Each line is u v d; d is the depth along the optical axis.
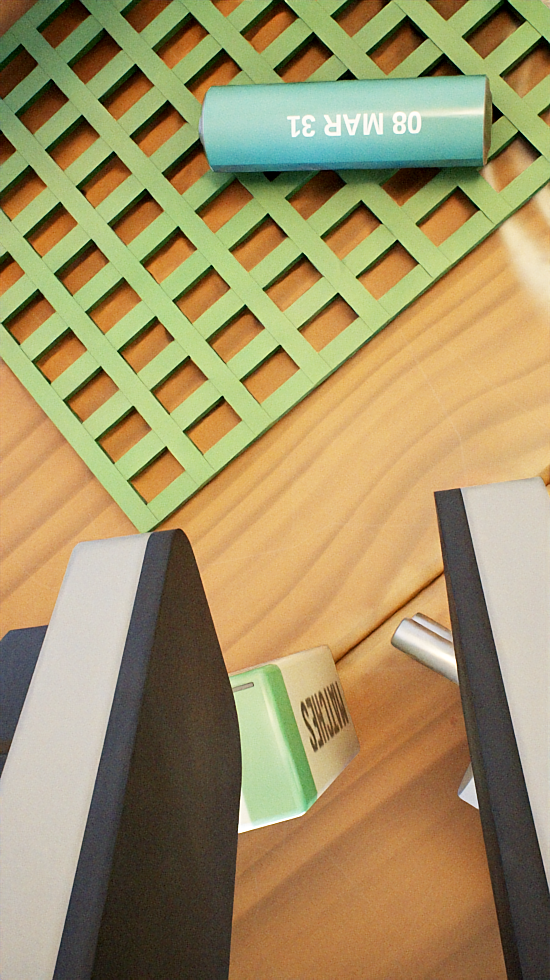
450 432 0.193
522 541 0.062
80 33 0.209
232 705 0.081
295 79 0.204
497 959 0.185
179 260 0.206
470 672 0.054
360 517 0.196
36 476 0.209
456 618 0.060
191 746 0.066
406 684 0.192
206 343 0.199
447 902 0.188
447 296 0.195
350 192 0.195
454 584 0.060
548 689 0.052
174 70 0.204
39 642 0.069
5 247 0.209
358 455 0.196
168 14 0.205
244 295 0.198
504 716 0.051
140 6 0.212
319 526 0.197
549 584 0.058
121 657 0.060
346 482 0.197
